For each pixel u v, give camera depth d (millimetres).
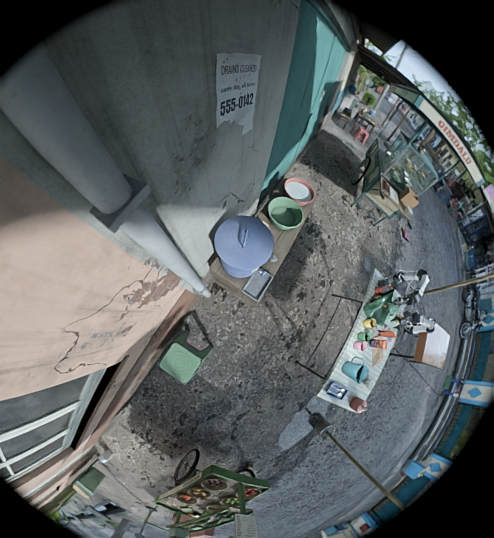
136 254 447
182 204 501
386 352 922
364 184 1663
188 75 166
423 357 809
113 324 518
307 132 1699
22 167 77
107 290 406
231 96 292
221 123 363
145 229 316
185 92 202
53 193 149
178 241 631
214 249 1134
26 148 66
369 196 1621
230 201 844
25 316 172
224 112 330
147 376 1617
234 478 777
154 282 647
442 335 810
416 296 647
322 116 1862
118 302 486
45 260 190
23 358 171
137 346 856
